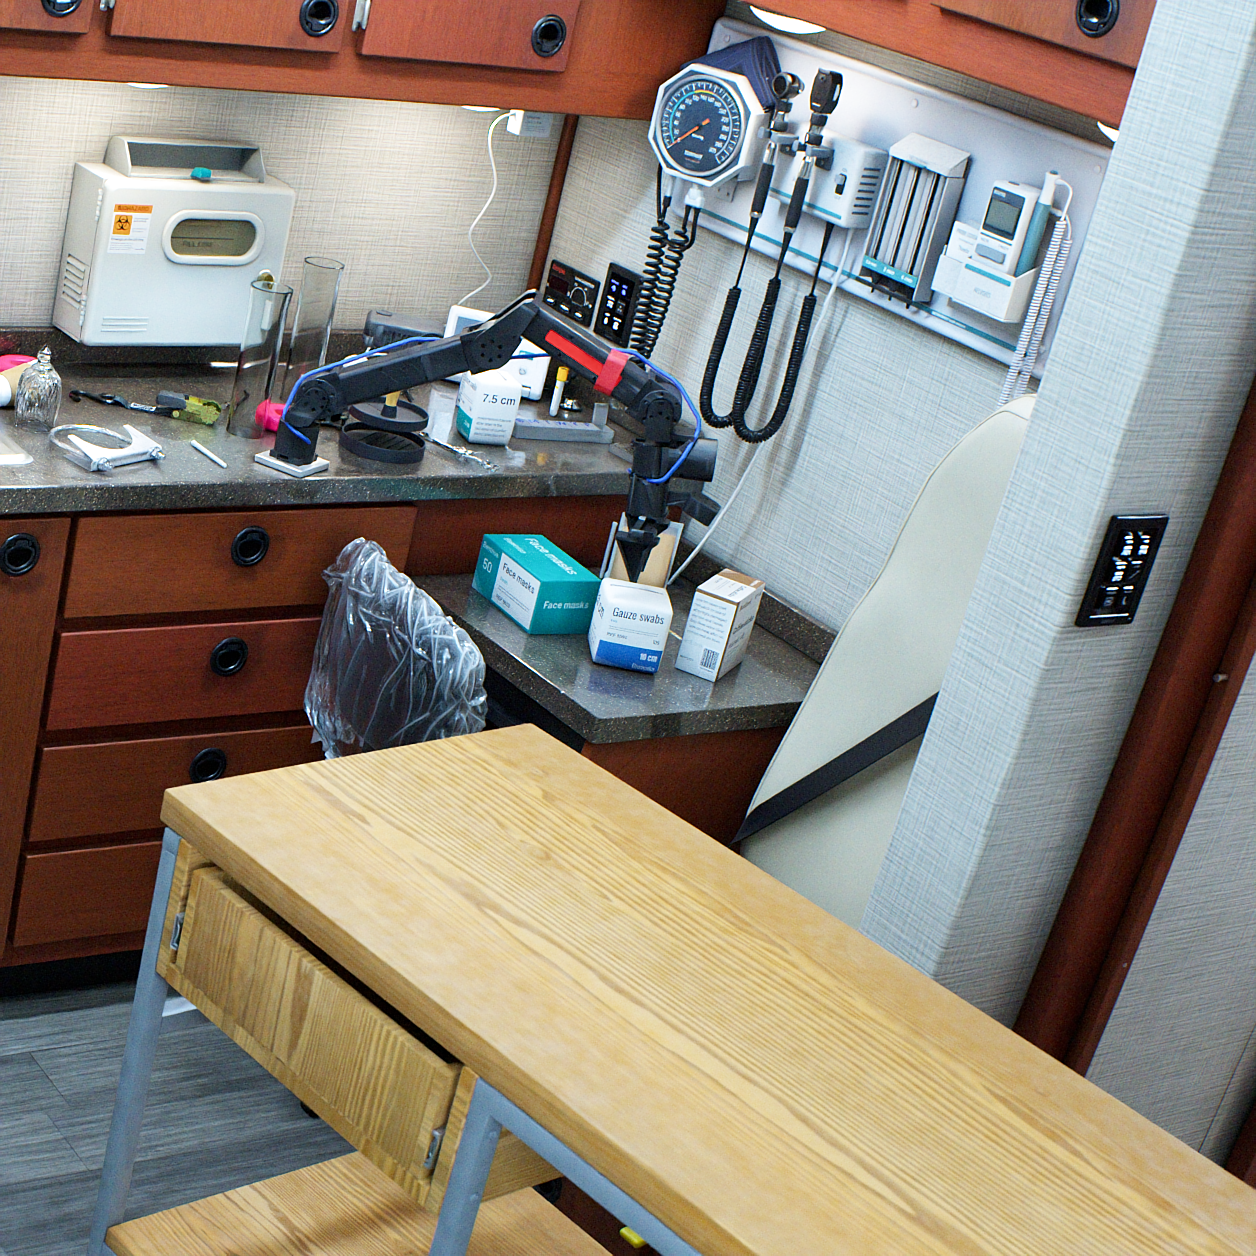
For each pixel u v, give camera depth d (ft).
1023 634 7.828
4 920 11.544
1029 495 7.747
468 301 13.159
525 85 11.373
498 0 10.986
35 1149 10.987
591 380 10.565
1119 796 8.201
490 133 11.984
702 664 11.056
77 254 11.701
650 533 10.647
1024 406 9.727
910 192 10.513
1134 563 7.662
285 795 7.417
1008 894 8.304
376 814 7.392
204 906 7.234
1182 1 6.976
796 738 10.629
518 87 11.360
